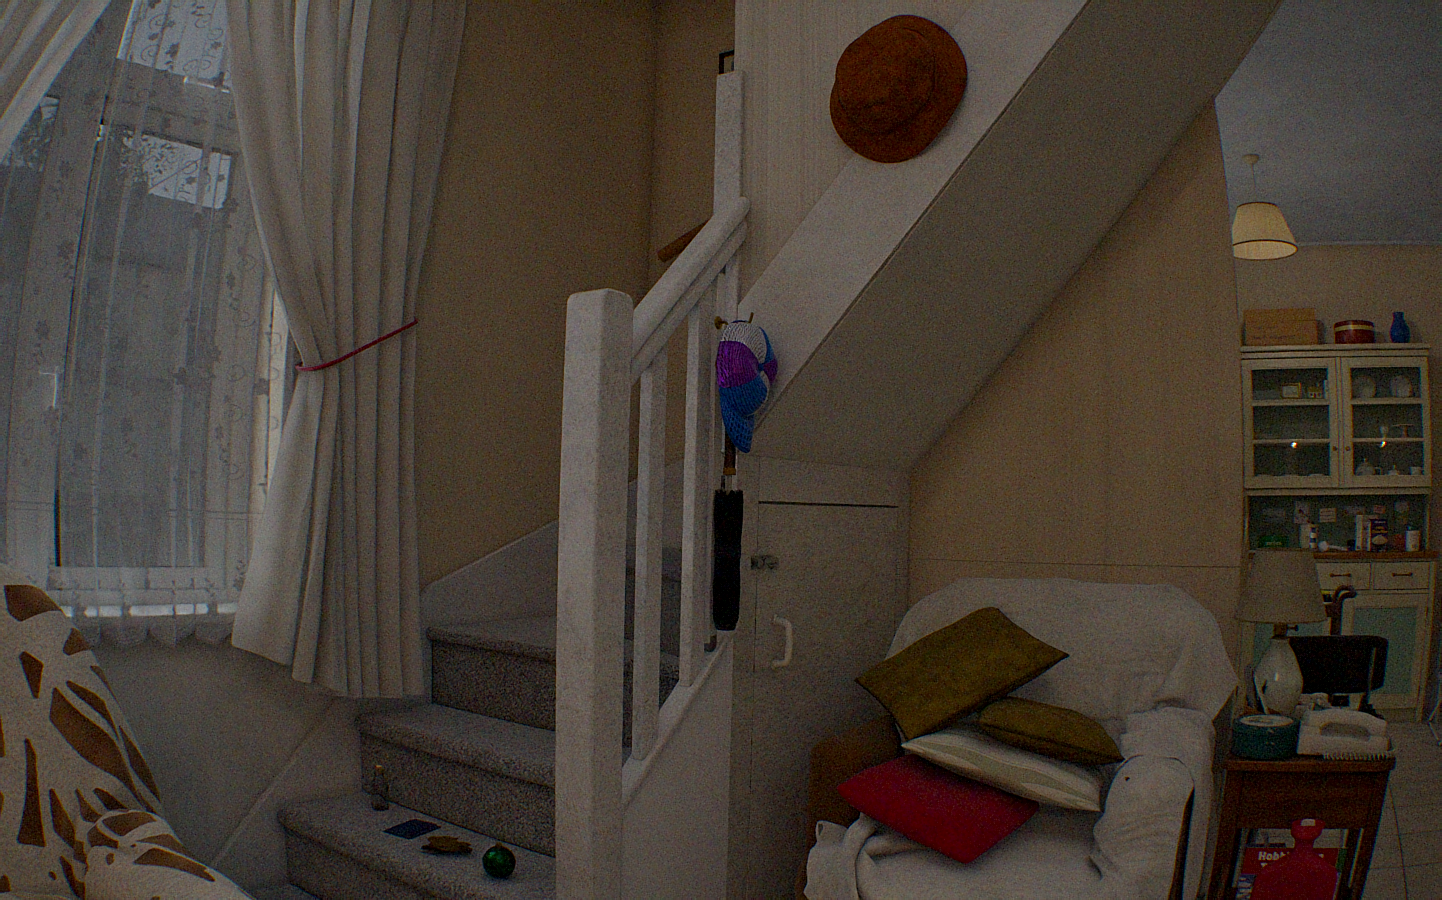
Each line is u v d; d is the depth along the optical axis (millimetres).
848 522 2343
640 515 1721
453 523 2510
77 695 1267
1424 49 2335
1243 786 1672
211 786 1884
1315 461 4780
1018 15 1653
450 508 2503
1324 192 3995
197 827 1840
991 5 1683
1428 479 4150
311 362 1975
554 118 2828
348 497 2040
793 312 1884
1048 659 1875
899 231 1771
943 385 2373
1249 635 4530
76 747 1228
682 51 3184
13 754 1126
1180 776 1568
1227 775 1689
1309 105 3087
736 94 1986
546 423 2804
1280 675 1878
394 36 2129
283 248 1896
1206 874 1767
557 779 1564
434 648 2401
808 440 2105
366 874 1826
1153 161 2261
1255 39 2166
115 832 1135
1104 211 2273
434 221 2458
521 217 2721
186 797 1828
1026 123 1746
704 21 3142
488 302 2619
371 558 2091
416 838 1884
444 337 2491
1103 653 2021
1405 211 3997
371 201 2085
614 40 3056
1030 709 1831
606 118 3026
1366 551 4327
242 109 1811
